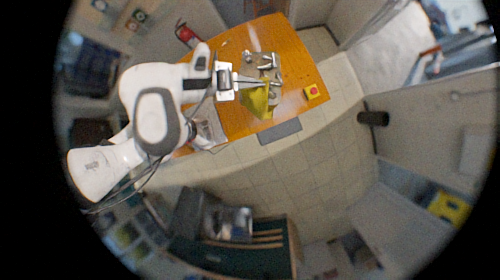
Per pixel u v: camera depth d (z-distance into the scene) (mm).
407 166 507
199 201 718
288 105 559
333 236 891
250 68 401
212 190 1116
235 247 450
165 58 752
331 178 1162
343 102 1310
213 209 805
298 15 1104
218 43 611
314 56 1394
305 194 1131
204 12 605
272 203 1108
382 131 993
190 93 149
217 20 764
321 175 1175
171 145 93
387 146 899
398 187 1000
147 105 74
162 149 80
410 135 532
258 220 987
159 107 88
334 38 1393
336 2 935
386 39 1514
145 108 71
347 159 1199
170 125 96
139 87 72
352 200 1069
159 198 931
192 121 410
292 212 1075
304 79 577
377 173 1130
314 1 898
